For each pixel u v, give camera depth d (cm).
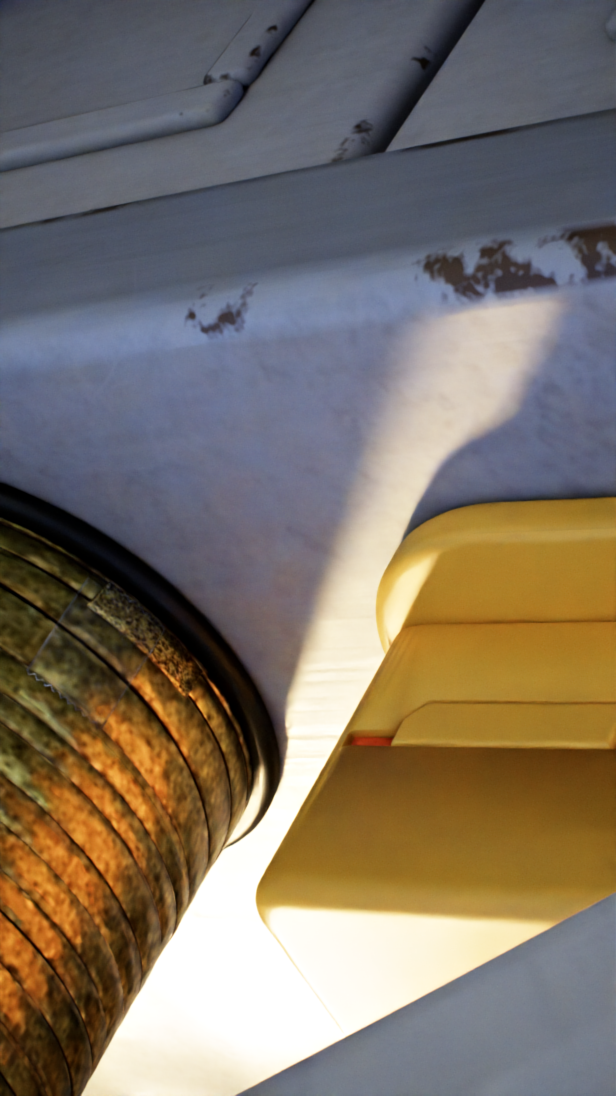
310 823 29.4
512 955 8.2
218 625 34.1
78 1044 32.6
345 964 29.3
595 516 28.8
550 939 8.2
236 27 39.9
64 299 31.7
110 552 33.6
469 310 27.9
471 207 28.3
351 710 34.2
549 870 27.1
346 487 30.9
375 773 29.5
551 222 27.2
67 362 31.5
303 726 35.0
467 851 27.9
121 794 33.0
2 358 32.1
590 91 32.6
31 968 31.6
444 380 28.8
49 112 41.1
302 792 36.2
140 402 31.4
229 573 33.2
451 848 28.0
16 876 31.6
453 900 27.5
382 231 28.9
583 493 29.2
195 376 30.6
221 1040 42.8
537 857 27.3
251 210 31.0
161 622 34.0
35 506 33.6
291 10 38.8
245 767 35.5
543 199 27.7
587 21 34.1
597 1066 7.6
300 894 28.8
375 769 29.6
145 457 32.2
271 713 35.1
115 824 32.9
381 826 28.8
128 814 33.1
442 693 30.0
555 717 28.8
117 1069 45.3
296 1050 41.9
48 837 32.1
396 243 28.5
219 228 31.0
